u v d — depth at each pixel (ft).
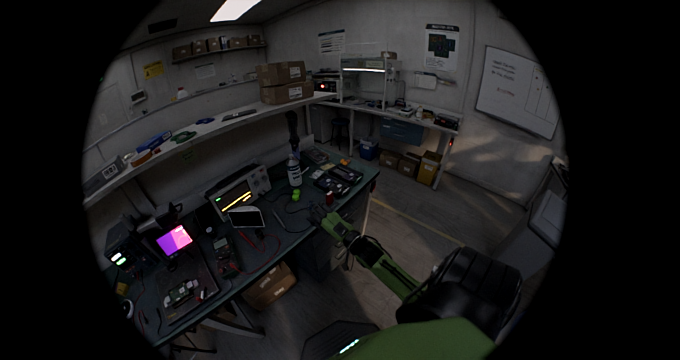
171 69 7.433
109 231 1.250
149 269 1.531
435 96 6.099
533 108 3.294
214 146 2.613
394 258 4.189
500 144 4.930
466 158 6.303
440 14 4.060
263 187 2.740
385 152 7.723
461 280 0.435
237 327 1.902
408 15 4.878
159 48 6.134
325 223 1.734
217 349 2.267
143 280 1.366
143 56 5.579
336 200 2.649
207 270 1.635
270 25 9.896
